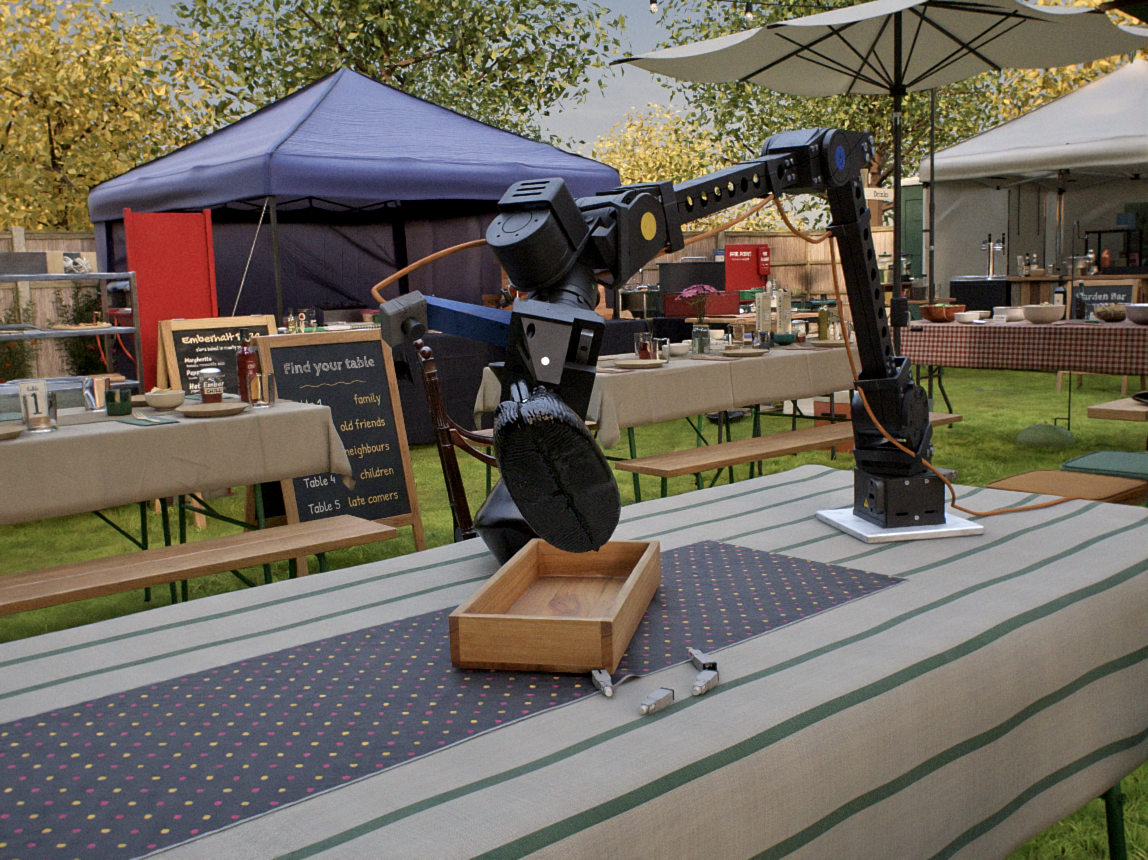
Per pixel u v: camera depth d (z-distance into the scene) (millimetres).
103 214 9337
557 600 1219
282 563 4547
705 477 6136
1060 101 11619
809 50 5655
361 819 763
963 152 11528
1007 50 5943
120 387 5623
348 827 752
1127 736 1264
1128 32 5149
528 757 853
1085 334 6241
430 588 1330
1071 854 2135
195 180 8005
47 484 2797
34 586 2580
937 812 1033
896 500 1501
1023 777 1132
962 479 5764
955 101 17693
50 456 2806
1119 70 11563
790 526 1587
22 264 5415
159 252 5856
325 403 4341
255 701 985
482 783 811
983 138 11655
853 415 1520
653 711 932
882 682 983
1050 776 1170
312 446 3271
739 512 1689
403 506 4492
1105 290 9399
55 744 905
